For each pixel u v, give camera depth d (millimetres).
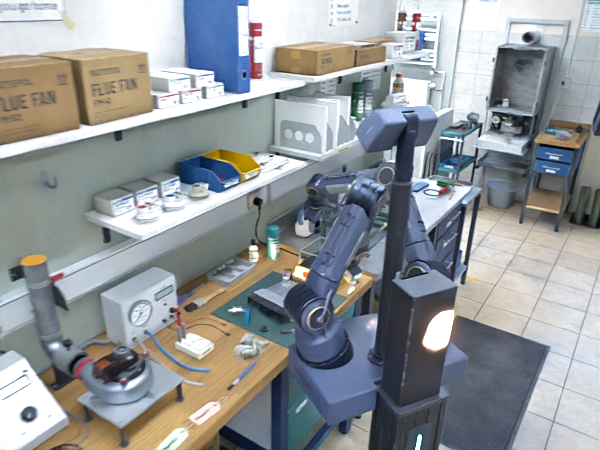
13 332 1524
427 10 5214
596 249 4385
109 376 1356
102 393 1380
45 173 1481
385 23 3010
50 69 1186
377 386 1410
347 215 1346
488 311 3509
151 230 1515
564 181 5060
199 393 1536
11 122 1146
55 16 1393
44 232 1527
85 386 1556
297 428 2013
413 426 1370
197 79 1595
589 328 3348
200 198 1726
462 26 5114
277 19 2181
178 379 1479
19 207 1445
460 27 5127
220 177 1909
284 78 2056
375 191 1332
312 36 2426
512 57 4829
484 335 3256
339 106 2281
